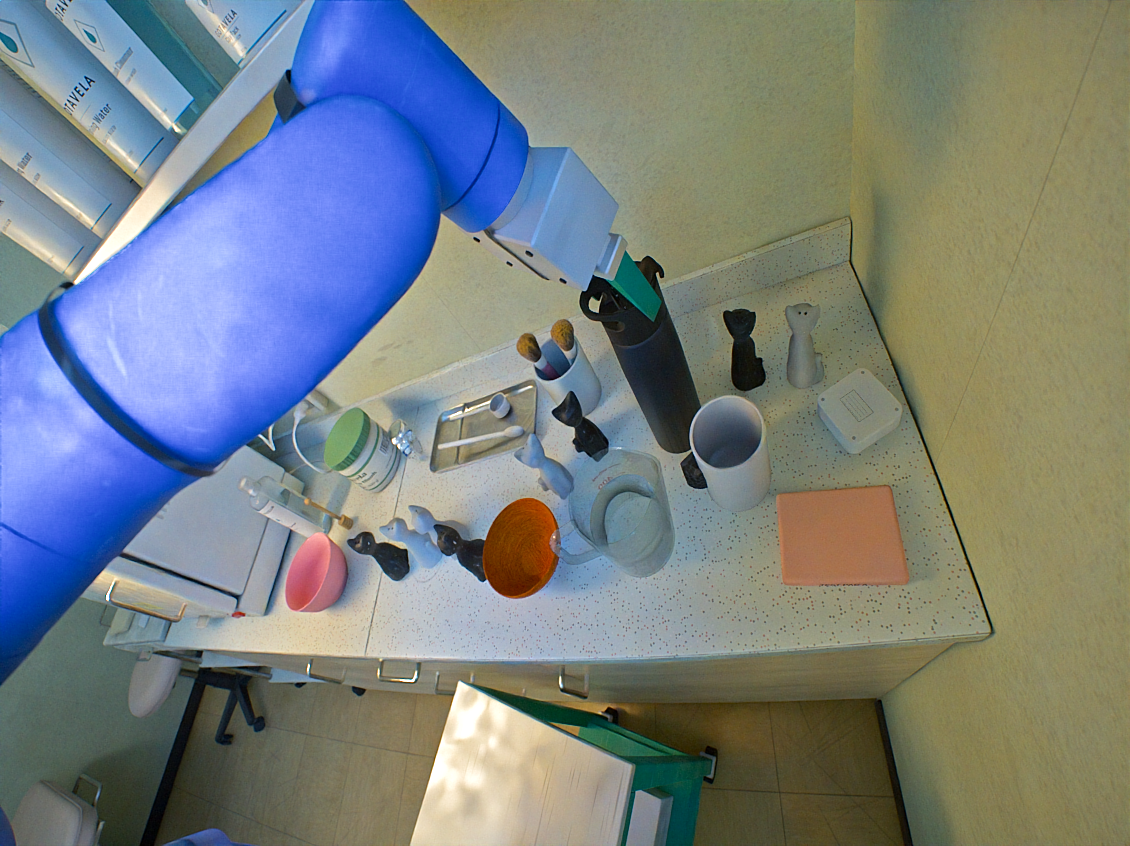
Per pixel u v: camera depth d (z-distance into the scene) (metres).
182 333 0.139
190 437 0.157
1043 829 0.313
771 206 0.559
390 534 0.648
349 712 1.661
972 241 0.292
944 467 0.412
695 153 0.517
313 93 0.206
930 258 0.361
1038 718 0.303
